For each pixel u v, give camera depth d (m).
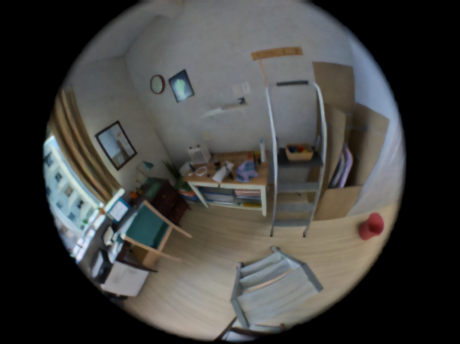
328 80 0.562
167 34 0.639
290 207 0.885
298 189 0.783
